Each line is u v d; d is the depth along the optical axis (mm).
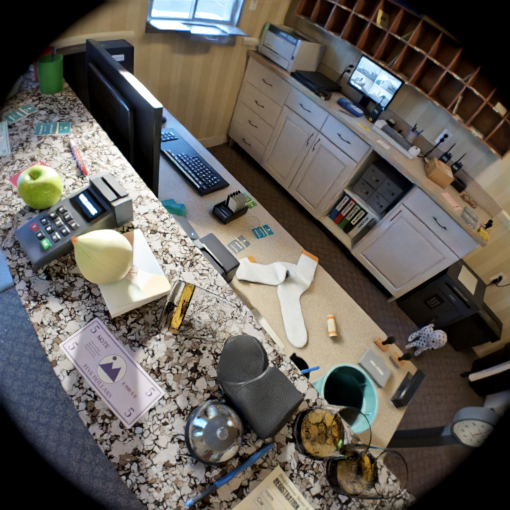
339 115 1652
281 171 2251
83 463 957
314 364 778
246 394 371
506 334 1837
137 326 391
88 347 351
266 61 1845
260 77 1965
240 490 311
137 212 509
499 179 1508
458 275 1744
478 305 1633
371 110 1907
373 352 848
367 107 1917
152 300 421
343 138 1736
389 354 885
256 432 345
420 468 1381
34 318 345
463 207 1516
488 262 1769
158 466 300
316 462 359
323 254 2155
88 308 381
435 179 1537
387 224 1784
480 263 1816
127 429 312
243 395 367
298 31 1917
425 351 1923
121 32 1221
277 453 352
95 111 802
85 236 347
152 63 1503
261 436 344
